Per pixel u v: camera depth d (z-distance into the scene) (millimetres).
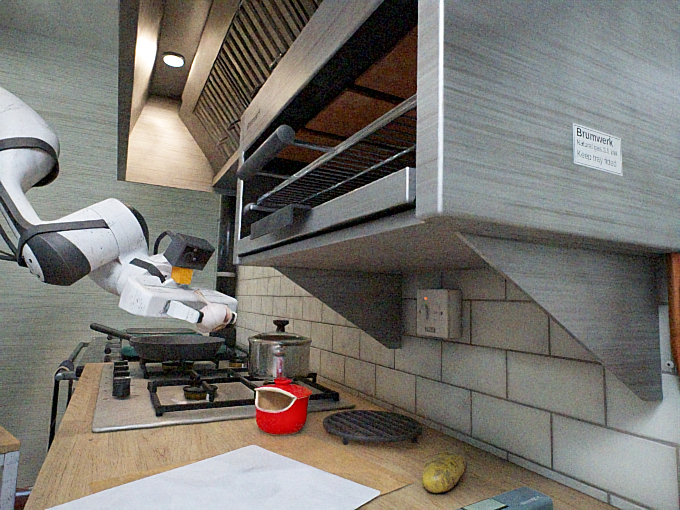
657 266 498
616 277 462
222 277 2196
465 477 594
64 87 2502
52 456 623
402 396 909
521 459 640
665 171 435
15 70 2401
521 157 340
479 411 719
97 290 2491
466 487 562
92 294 2478
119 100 1153
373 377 1015
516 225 333
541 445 612
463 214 307
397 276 937
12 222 662
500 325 694
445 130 306
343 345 1158
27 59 2431
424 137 320
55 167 798
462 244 442
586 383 561
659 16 456
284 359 994
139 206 2630
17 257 666
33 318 2343
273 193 725
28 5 2211
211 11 1313
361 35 449
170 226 2702
